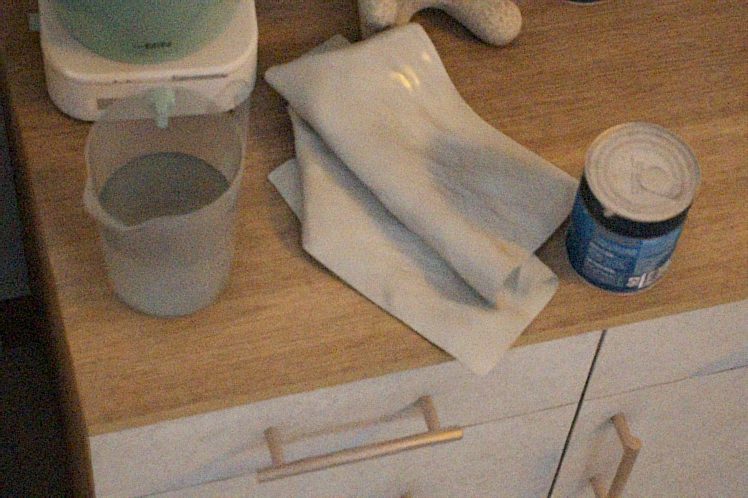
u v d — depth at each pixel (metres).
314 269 1.629
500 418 1.760
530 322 1.615
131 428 1.566
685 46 1.766
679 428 1.880
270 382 1.575
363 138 1.642
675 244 1.605
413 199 1.620
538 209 1.655
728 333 1.732
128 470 1.650
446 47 1.749
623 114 1.726
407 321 1.607
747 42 1.773
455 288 1.625
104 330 1.589
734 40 1.773
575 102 1.729
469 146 1.691
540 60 1.749
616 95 1.735
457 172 1.664
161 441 1.621
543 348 1.662
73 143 1.675
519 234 1.632
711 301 1.646
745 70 1.757
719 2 1.793
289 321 1.604
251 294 1.614
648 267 1.604
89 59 1.640
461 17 1.741
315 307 1.612
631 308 1.630
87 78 1.633
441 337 1.600
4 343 2.405
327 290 1.620
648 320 1.669
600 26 1.771
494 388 1.702
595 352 1.706
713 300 1.646
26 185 1.783
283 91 1.674
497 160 1.685
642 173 1.562
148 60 1.643
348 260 1.622
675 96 1.739
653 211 1.546
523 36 1.760
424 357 1.596
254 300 1.611
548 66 1.746
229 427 1.632
